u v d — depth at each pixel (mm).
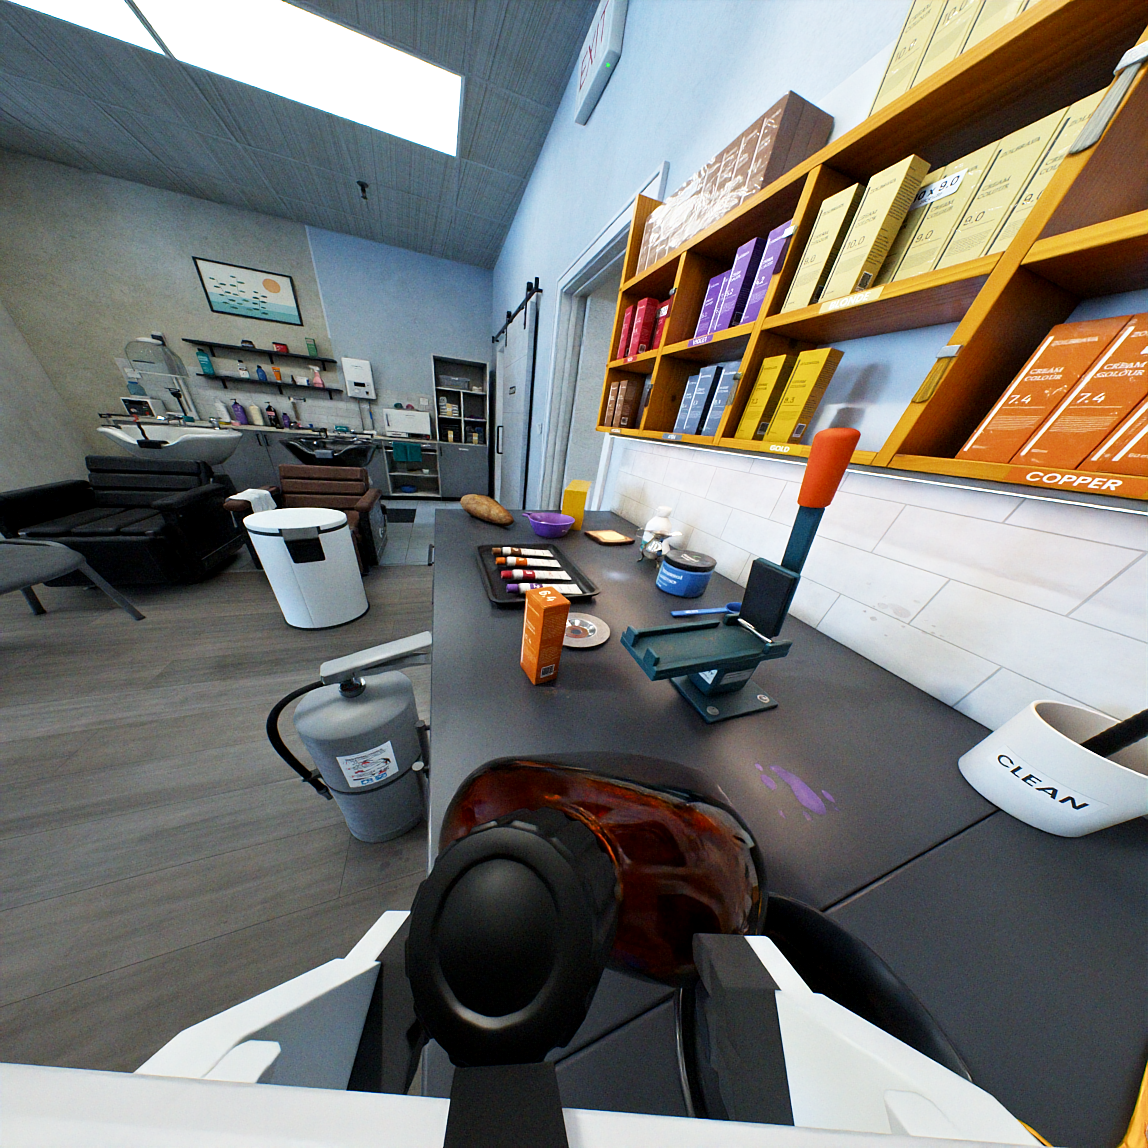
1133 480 255
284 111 1785
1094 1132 169
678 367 804
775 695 444
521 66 1433
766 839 281
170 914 722
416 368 3727
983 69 318
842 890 253
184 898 746
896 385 487
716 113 757
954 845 291
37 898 725
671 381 817
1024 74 318
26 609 1591
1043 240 285
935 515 457
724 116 738
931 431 386
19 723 1078
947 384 352
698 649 372
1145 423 257
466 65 1451
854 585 554
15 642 1393
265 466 3480
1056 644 372
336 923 733
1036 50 299
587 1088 167
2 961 644
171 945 682
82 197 2530
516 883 55
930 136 388
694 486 891
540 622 363
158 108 1849
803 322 484
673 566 665
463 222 2645
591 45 1162
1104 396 298
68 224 2576
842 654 550
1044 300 329
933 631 467
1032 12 283
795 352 577
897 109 366
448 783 298
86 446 3241
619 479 1265
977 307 322
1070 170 271
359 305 3310
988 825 310
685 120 846
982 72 320
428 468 4339
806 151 545
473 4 1232
